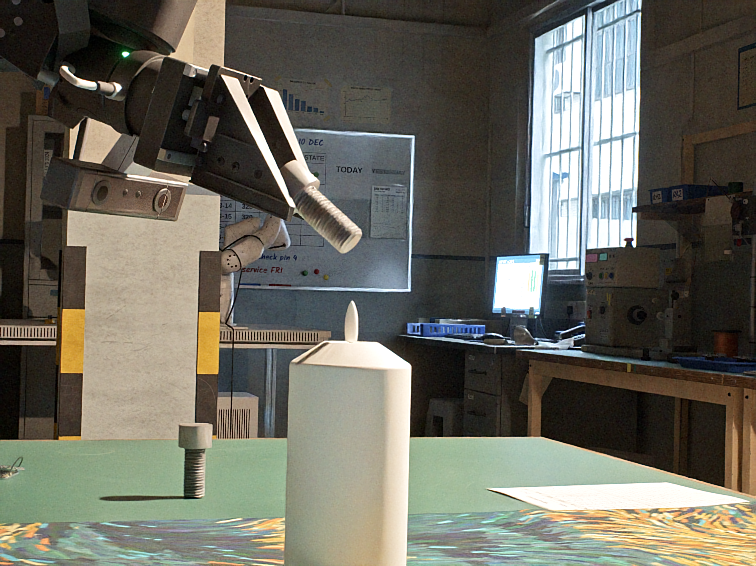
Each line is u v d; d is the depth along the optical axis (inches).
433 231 286.09
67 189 32.23
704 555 35.28
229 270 201.00
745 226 164.20
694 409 199.30
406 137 283.47
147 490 45.62
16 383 260.71
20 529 36.75
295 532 29.49
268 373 244.29
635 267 183.71
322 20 277.44
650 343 184.42
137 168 34.11
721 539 38.03
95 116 34.23
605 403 210.92
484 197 289.56
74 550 33.95
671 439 205.94
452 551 34.96
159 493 45.01
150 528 37.46
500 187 281.53
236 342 202.17
